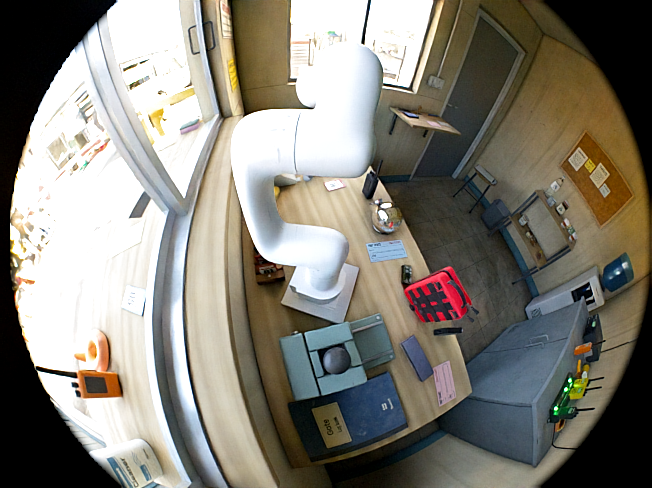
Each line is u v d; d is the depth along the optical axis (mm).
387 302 570
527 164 1236
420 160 1815
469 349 1127
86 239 1195
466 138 1681
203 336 247
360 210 754
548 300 996
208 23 260
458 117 1403
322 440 323
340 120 152
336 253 320
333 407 381
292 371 326
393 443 757
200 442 138
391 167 1797
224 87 529
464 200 2041
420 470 448
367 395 404
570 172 726
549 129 800
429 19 553
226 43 425
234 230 576
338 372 294
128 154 179
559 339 420
